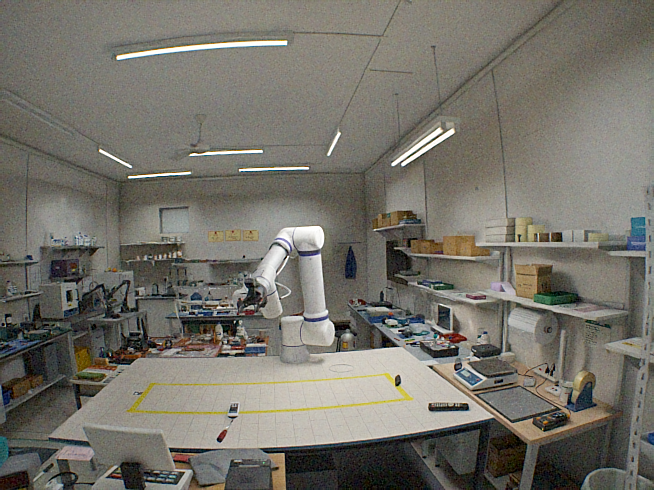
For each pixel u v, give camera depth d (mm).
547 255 2146
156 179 6990
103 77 2495
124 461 902
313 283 2367
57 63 2123
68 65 2184
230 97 3308
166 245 7046
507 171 2555
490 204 2838
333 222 7382
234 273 7203
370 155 5943
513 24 1988
